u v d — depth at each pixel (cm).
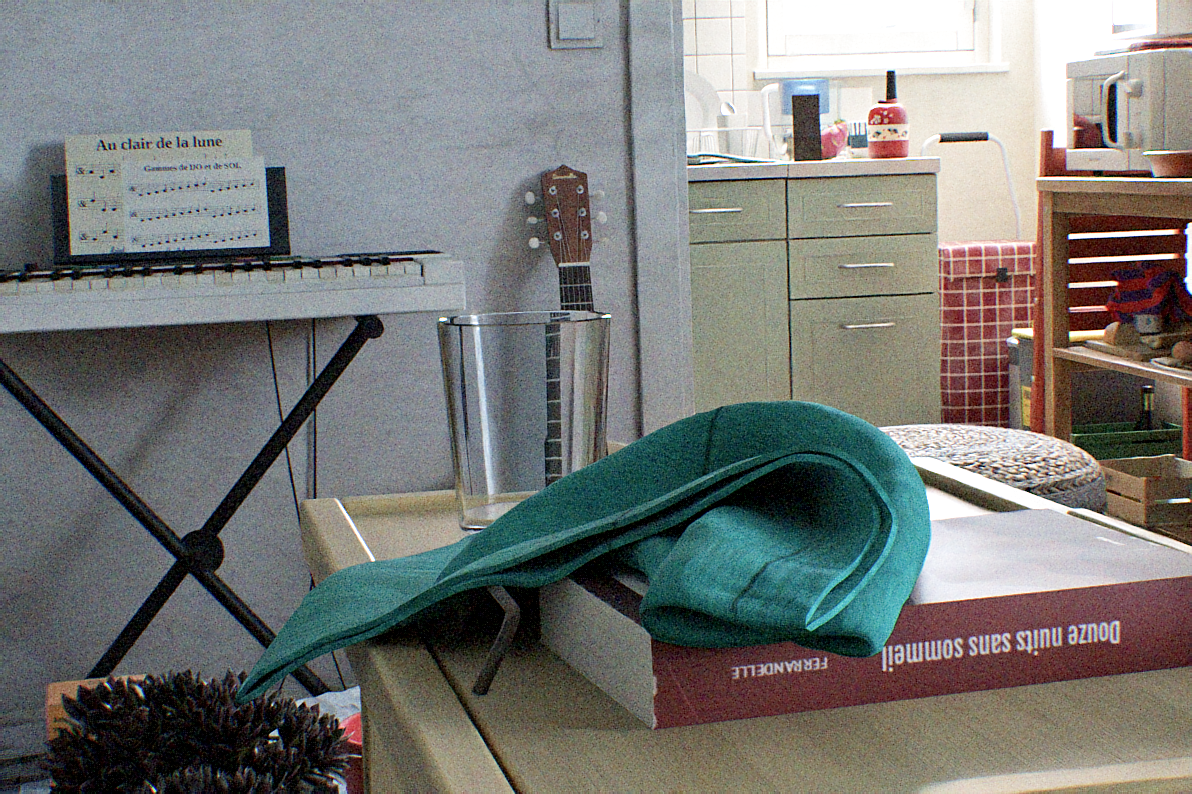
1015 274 562.4
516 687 59.6
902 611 56.5
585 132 325.6
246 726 95.9
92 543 320.2
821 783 49.6
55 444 317.7
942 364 567.9
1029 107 596.3
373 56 319.1
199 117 315.9
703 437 67.3
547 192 321.1
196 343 319.5
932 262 536.4
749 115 582.7
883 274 534.6
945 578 59.9
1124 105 436.3
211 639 324.7
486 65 322.0
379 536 86.8
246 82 316.5
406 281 288.6
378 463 326.0
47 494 318.4
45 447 317.5
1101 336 510.6
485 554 67.6
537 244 319.9
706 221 525.7
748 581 53.4
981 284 563.8
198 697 97.5
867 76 586.1
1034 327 481.6
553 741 53.9
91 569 320.6
